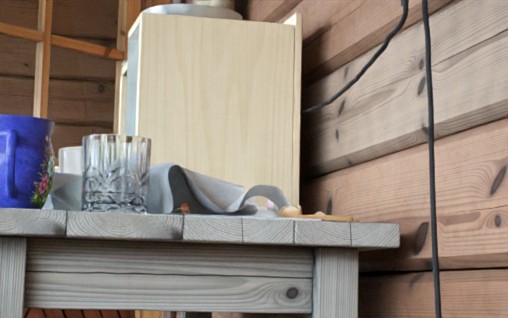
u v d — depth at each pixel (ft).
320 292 4.670
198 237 4.433
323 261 4.687
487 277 4.072
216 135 5.782
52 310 11.802
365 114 5.377
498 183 3.989
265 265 4.683
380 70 5.209
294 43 5.948
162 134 5.713
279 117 5.877
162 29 5.771
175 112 5.741
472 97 4.233
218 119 5.794
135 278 4.543
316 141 6.115
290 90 5.907
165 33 5.773
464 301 4.209
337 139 5.768
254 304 4.653
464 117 4.322
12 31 11.637
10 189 4.470
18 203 4.569
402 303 4.803
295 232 4.536
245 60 5.864
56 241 4.480
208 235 4.444
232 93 5.827
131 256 4.548
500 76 4.016
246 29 5.883
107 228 4.348
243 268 4.658
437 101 4.552
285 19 6.855
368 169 5.298
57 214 4.306
